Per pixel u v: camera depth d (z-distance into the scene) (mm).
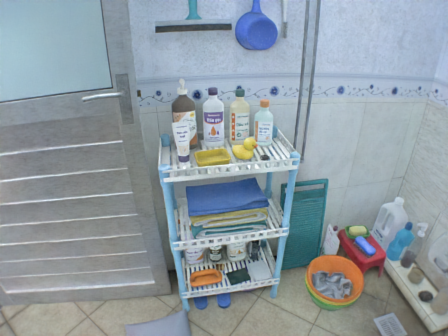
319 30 1007
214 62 1008
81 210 1044
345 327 1202
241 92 1008
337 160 1338
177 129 944
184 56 978
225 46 985
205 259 1422
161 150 1058
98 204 1045
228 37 970
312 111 1180
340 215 1541
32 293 1222
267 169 952
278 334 1196
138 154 962
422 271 1320
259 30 880
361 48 1069
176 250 1068
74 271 1202
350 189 1454
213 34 956
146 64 966
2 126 813
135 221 1116
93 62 795
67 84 810
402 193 1517
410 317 1210
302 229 1443
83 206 1037
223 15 927
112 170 985
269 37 900
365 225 1636
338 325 1215
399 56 1113
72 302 1306
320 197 1397
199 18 883
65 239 1106
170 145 1123
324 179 1362
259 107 1130
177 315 1197
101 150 939
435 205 1270
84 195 1019
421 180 1359
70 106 833
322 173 1361
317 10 941
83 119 872
